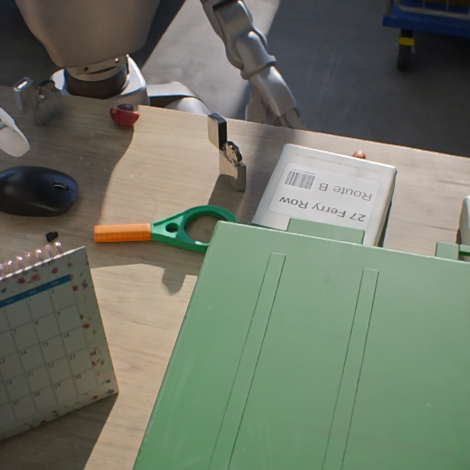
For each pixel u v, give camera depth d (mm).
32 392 871
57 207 1071
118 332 975
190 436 640
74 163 1142
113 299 1003
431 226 1074
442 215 1086
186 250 1050
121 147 1161
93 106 1213
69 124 1190
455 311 711
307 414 652
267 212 1028
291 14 2888
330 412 653
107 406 915
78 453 879
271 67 1414
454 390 664
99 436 892
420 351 687
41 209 1071
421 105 2601
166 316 989
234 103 2601
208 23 2855
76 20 1270
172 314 991
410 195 1107
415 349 688
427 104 2604
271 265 740
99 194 1107
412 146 2488
